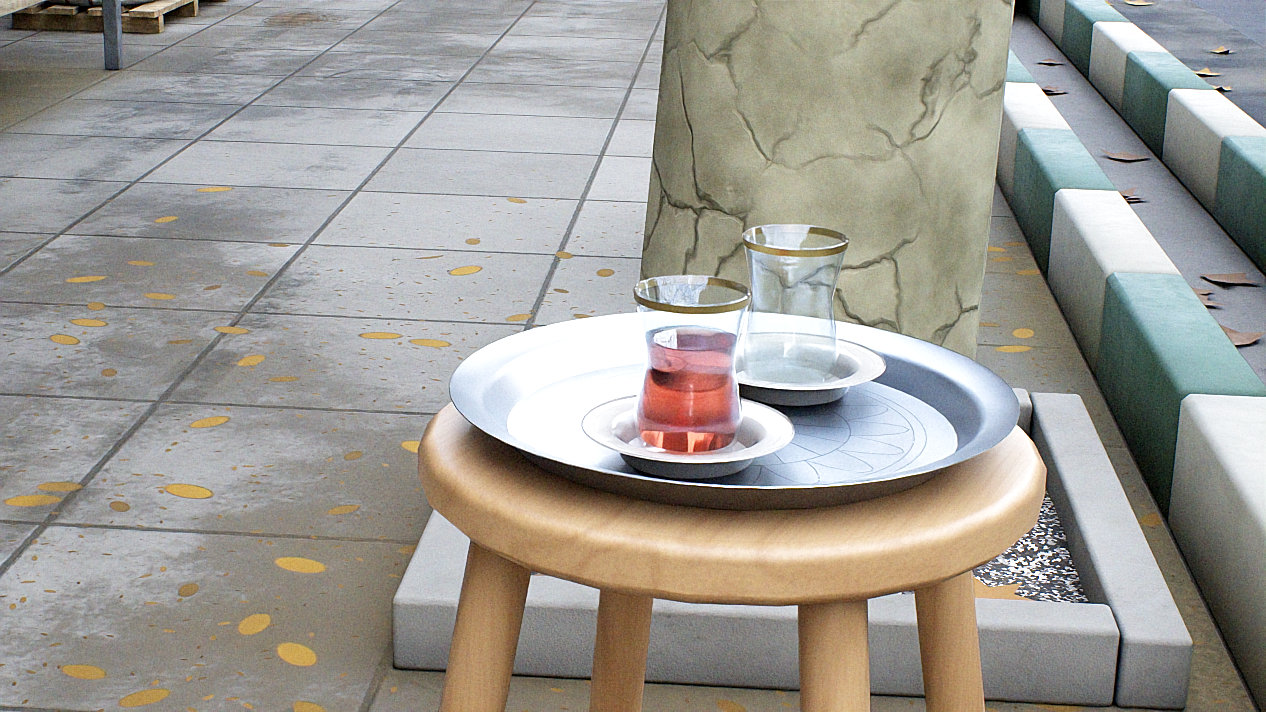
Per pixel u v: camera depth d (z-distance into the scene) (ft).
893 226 5.925
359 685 5.682
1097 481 6.783
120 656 5.815
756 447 3.049
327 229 10.858
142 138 13.126
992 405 3.282
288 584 6.338
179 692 5.608
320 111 14.209
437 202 11.547
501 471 3.105
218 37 17.487
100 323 9.045
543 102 14.780
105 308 9.282
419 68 16.134
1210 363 7.176
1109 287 8.321
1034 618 5.655
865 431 3.305
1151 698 5.637
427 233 10.827
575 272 10.119
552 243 10.684
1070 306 9.326
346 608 6.176
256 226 10.883
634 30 18.540
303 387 8.242
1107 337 8.316
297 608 6.167
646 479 2.879
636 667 3.877
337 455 7.480
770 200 5.928
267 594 6.261
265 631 6.003
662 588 2.867
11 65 15.796
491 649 3.214
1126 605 5.803
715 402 3.052
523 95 15.045
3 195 11.448
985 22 5.911
